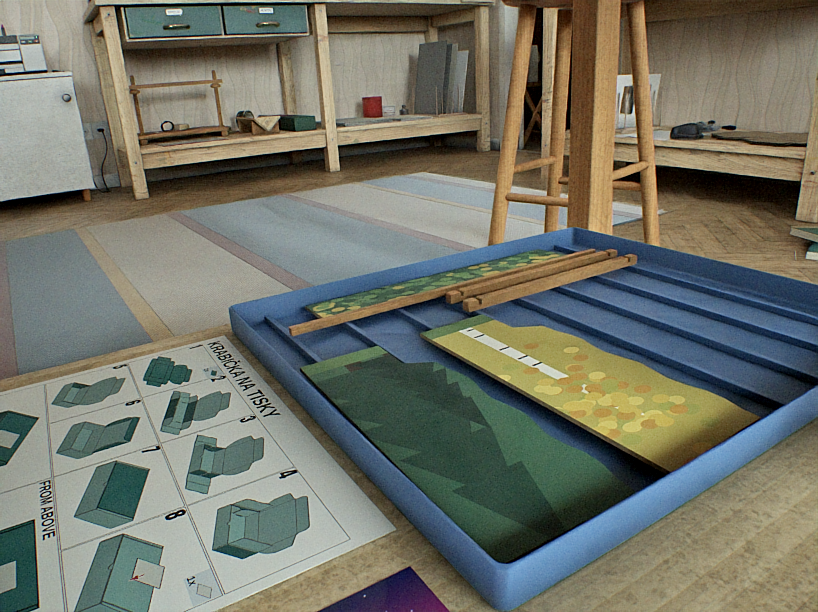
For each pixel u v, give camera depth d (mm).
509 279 679
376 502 366
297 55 3527
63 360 1064
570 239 858
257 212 2236
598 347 542
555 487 346
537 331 556
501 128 3618
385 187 2594
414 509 334
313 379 490
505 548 303
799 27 2106
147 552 333
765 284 633
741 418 400
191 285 1440
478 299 629
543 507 330
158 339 1134
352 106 3798
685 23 2481
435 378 481
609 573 302
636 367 478
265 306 642
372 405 446
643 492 314
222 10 2905
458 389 462
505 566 272
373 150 3946
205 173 3431
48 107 2575
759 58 2257
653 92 2450
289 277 1454
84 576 316
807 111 2156
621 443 383
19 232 2212
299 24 2881
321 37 2960
